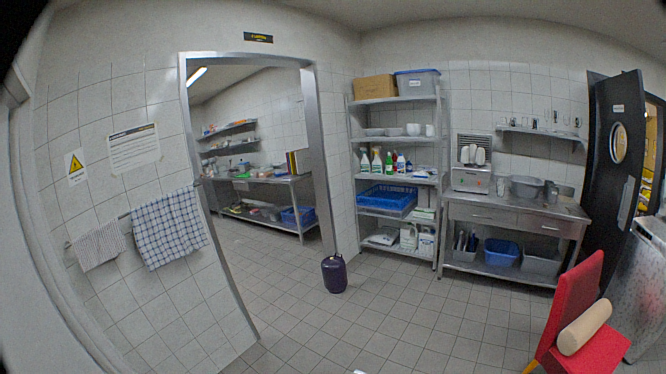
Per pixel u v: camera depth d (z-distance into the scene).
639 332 0.650
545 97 1.462
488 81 1.709
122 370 0.666
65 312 0.425
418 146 2.373
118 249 0.733
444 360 1.386
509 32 1.355
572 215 1.297
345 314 1.924
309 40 1.581
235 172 3.789
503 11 1.202
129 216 0.821
